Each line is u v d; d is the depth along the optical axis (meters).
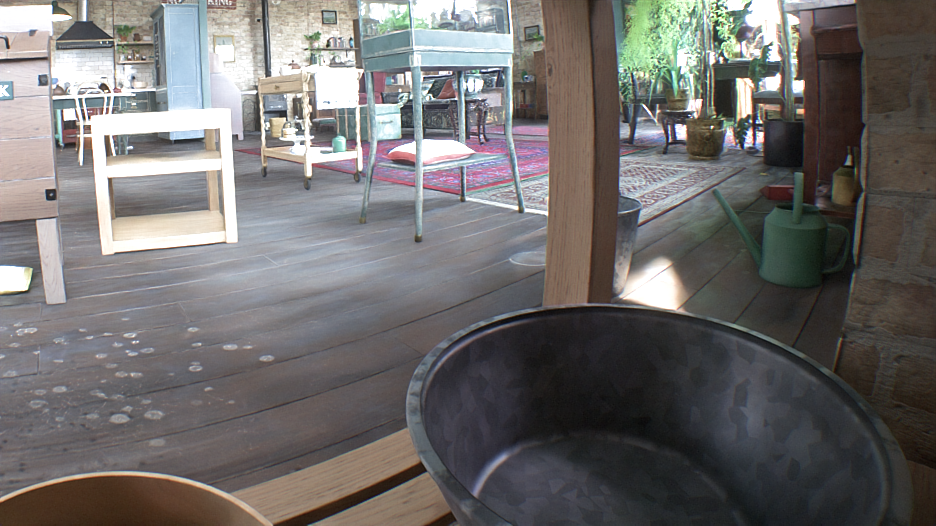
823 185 1.160
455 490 0.227
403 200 2.578
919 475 0.187
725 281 1.010
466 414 0.389
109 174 1.844
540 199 2.249
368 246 1.813
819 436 0.203
